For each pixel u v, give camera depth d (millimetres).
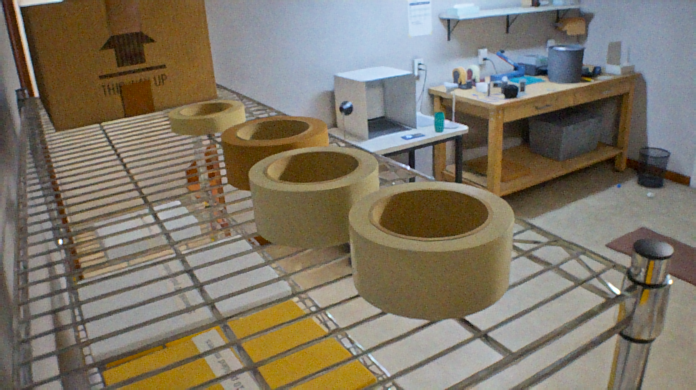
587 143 4567
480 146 4712
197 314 858
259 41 3419
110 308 885
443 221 398
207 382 287
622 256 3396
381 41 3880
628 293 337
